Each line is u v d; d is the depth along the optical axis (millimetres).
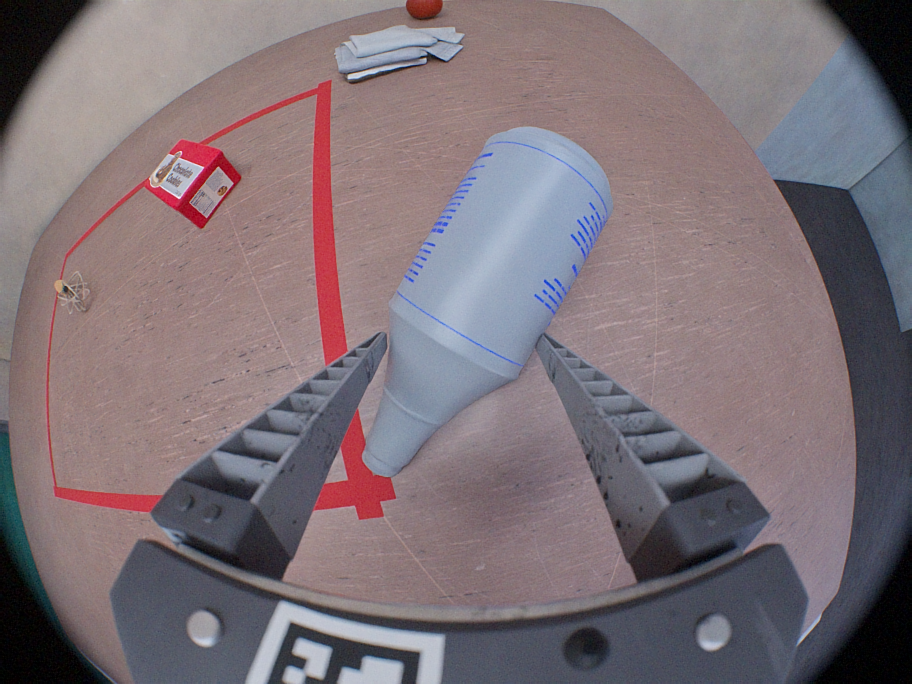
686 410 201
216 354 219
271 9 312
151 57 246
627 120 277
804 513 161
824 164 1052
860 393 926
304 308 226
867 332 1031
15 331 249
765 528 166
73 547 145
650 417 81
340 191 253
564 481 193
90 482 181
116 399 209
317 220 245
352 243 239
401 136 268
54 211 338
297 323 224
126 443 197
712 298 223
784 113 688
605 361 212
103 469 187
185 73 341
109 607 127
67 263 269
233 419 206
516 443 200
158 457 196
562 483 193
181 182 212
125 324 230
